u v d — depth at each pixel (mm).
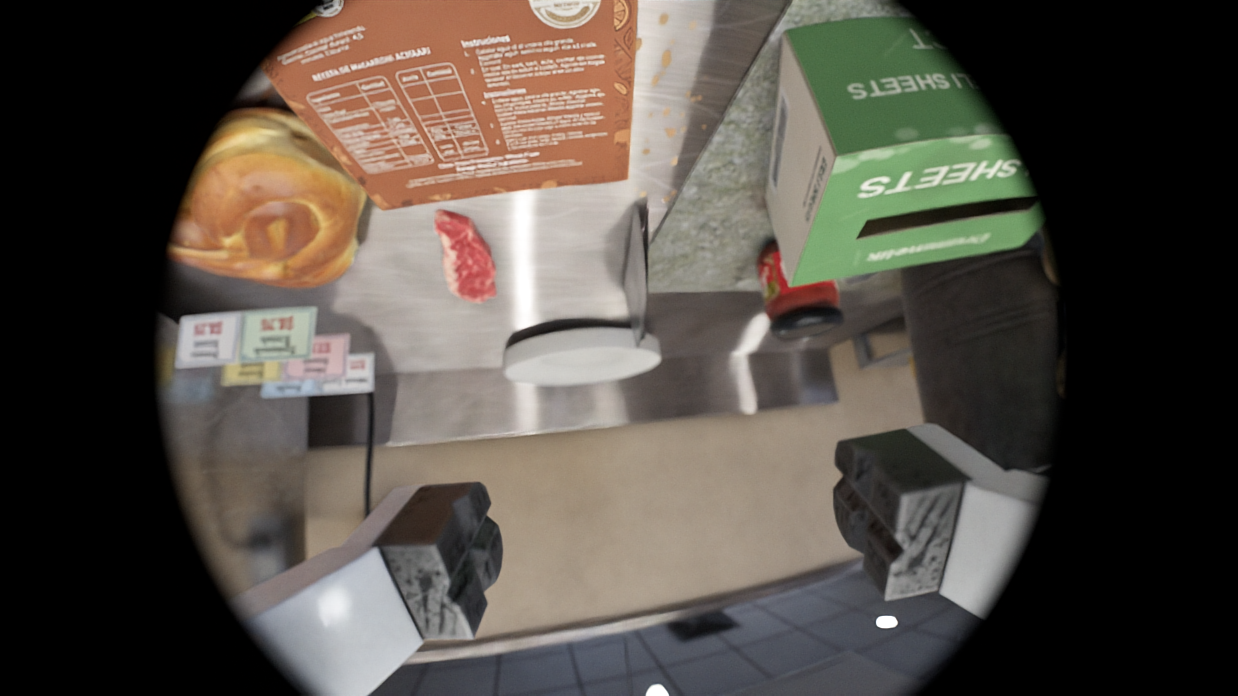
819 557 749
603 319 514
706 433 768
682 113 204
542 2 109
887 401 880
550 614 630
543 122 158
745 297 492
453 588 52
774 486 768
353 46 111
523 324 499
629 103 153
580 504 686
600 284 408
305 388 397
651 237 329
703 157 236
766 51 167
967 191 162
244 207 159
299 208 174
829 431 826
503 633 608
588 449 714
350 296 365
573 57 130
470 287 360
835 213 177
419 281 356
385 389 648
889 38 141
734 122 210
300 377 338
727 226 318
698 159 240
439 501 57
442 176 180
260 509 401
